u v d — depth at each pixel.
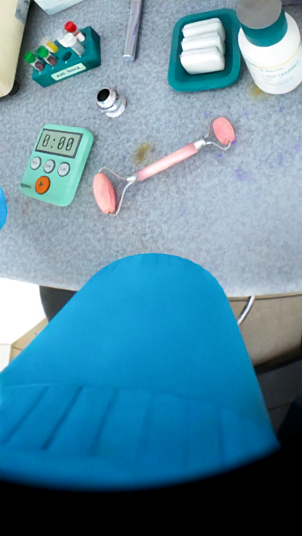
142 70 0.423
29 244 0.383
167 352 0.051
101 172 0.384
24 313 1.065
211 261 0.277
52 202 0.378
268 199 0.278
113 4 0.509
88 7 0.535
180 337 0.058
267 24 0.257
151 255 0.127
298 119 0.297
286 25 0.269
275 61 0.277
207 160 0.328
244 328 0.898
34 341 0.067
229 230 0.283
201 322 0.068
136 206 0.343
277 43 0.273
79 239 0.355
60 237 0.368
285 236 0.254
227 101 0.346
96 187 0.355
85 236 0.354
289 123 0.300
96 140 0.408
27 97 0.508
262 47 0.279
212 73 0.368
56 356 0.051
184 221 0.309
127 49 0.432
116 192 0.362
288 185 0.274
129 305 0.075
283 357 0.704
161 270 0.105
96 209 0.364
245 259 0.262
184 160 0.341
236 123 0.330
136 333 0.058
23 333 1.143
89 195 0.377
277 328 0.841
